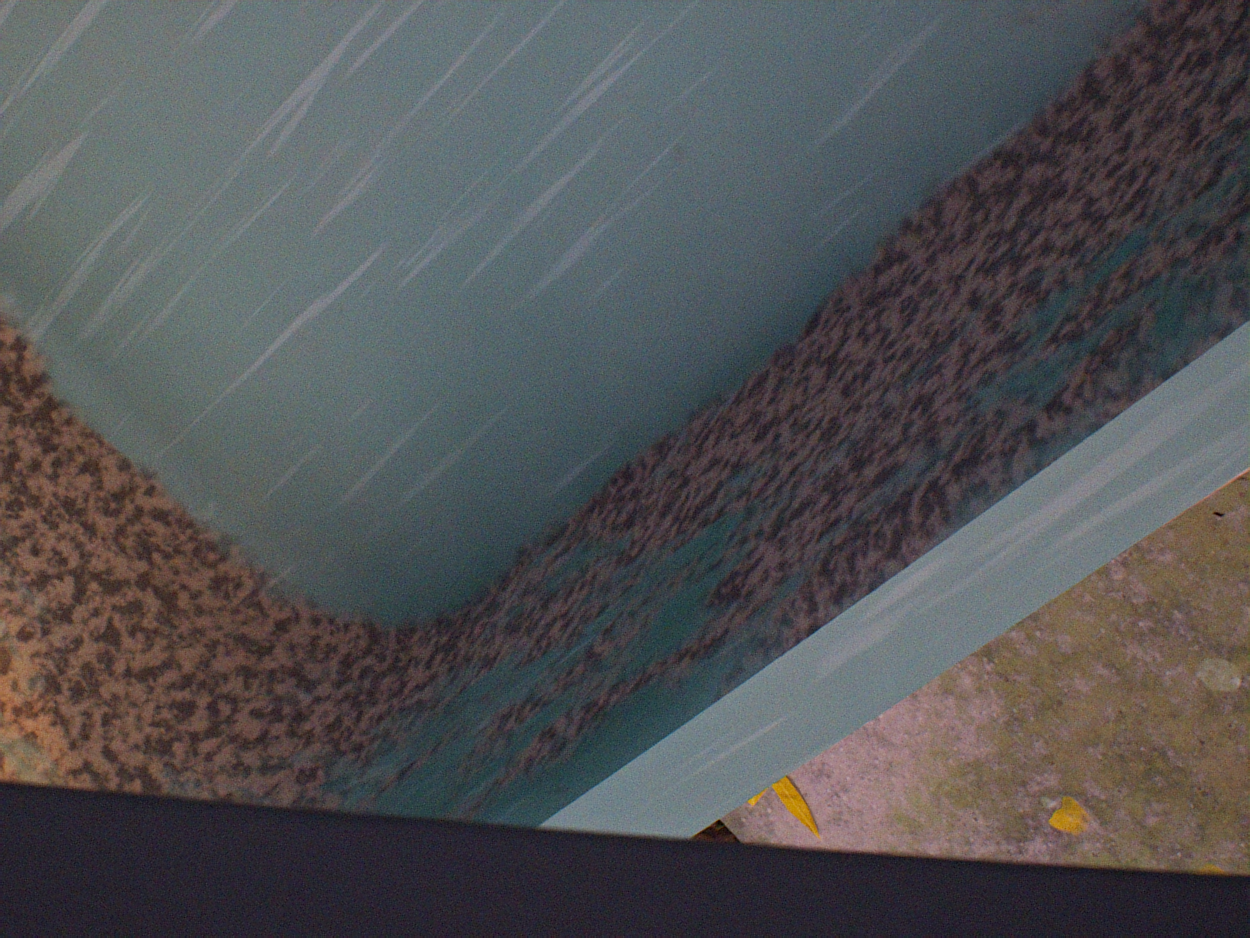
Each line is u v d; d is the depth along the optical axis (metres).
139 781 0.423
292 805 0.413
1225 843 1.455
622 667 0.347
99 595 0.432
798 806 1.597
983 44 0.333
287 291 0.412
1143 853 1.487
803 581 0.313
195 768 0.424
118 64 0.407
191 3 0.394
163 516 0.441
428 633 0.420
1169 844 1.475
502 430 0.403
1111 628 1.426
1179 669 1.416
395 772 0.399
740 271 0.368
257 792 0.419
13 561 0.428
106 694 0.427
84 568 0.432
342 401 0.417
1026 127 0.329
